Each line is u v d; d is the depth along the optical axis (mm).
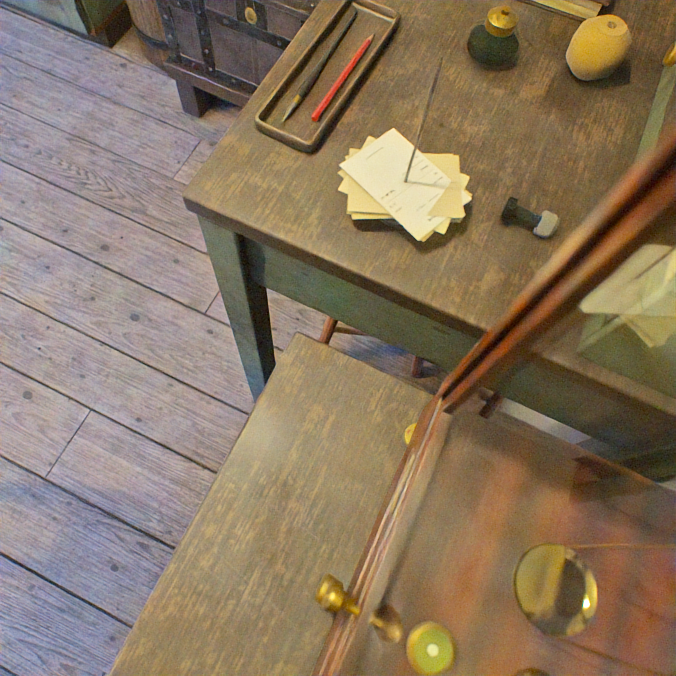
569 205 536
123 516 1288
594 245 222
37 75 1802
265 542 494
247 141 545
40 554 1248
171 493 1314
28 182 1637
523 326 272
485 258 507
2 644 1176
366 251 503
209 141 1737
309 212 516
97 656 1176
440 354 600
